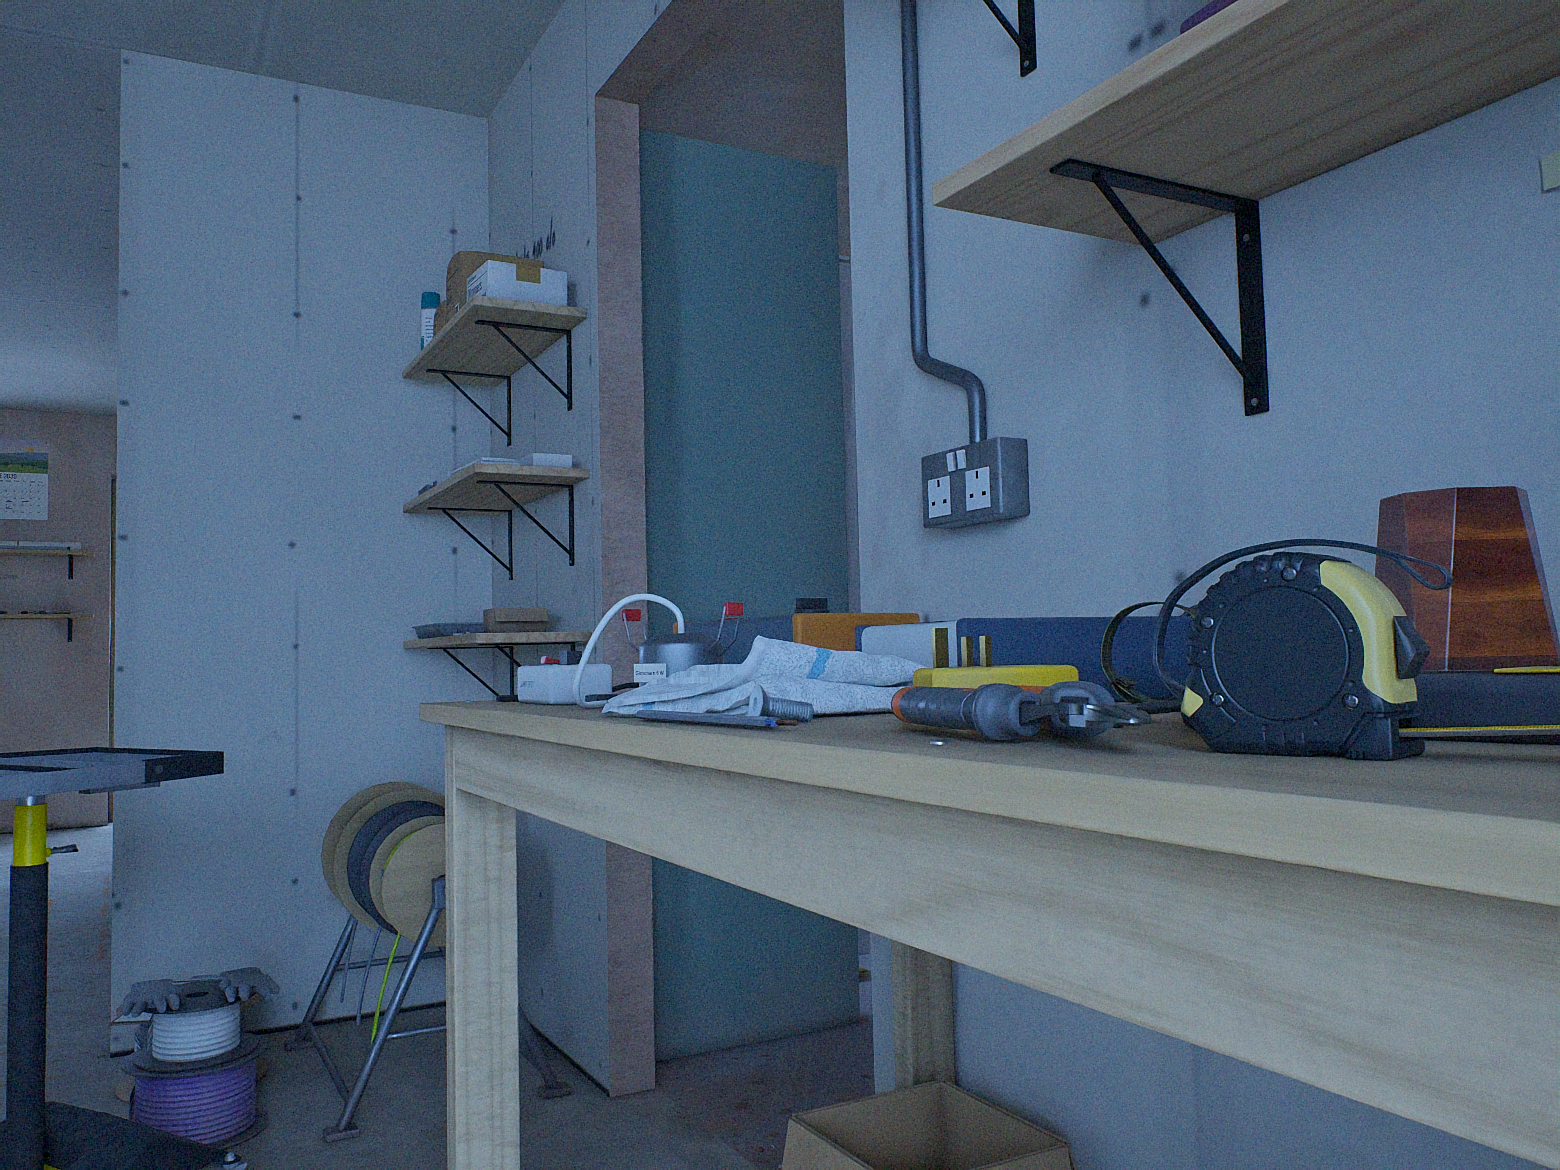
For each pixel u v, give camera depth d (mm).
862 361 1640
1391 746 388
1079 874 407
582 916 2611
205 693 2928
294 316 3083
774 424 2918
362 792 2905
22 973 1887
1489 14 758
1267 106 880
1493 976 284
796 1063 2636
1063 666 665
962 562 1441
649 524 2747
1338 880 321
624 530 2556
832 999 2887
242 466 3001
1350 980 317
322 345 3110
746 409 2885
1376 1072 310
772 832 599
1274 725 415
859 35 1655
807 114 3380
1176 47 815
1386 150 961
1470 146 901
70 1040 2924
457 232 3297
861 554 1638
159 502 2909
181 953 2866
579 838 2633
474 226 3321
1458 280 908
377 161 3208
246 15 2799
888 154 1589
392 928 2561
